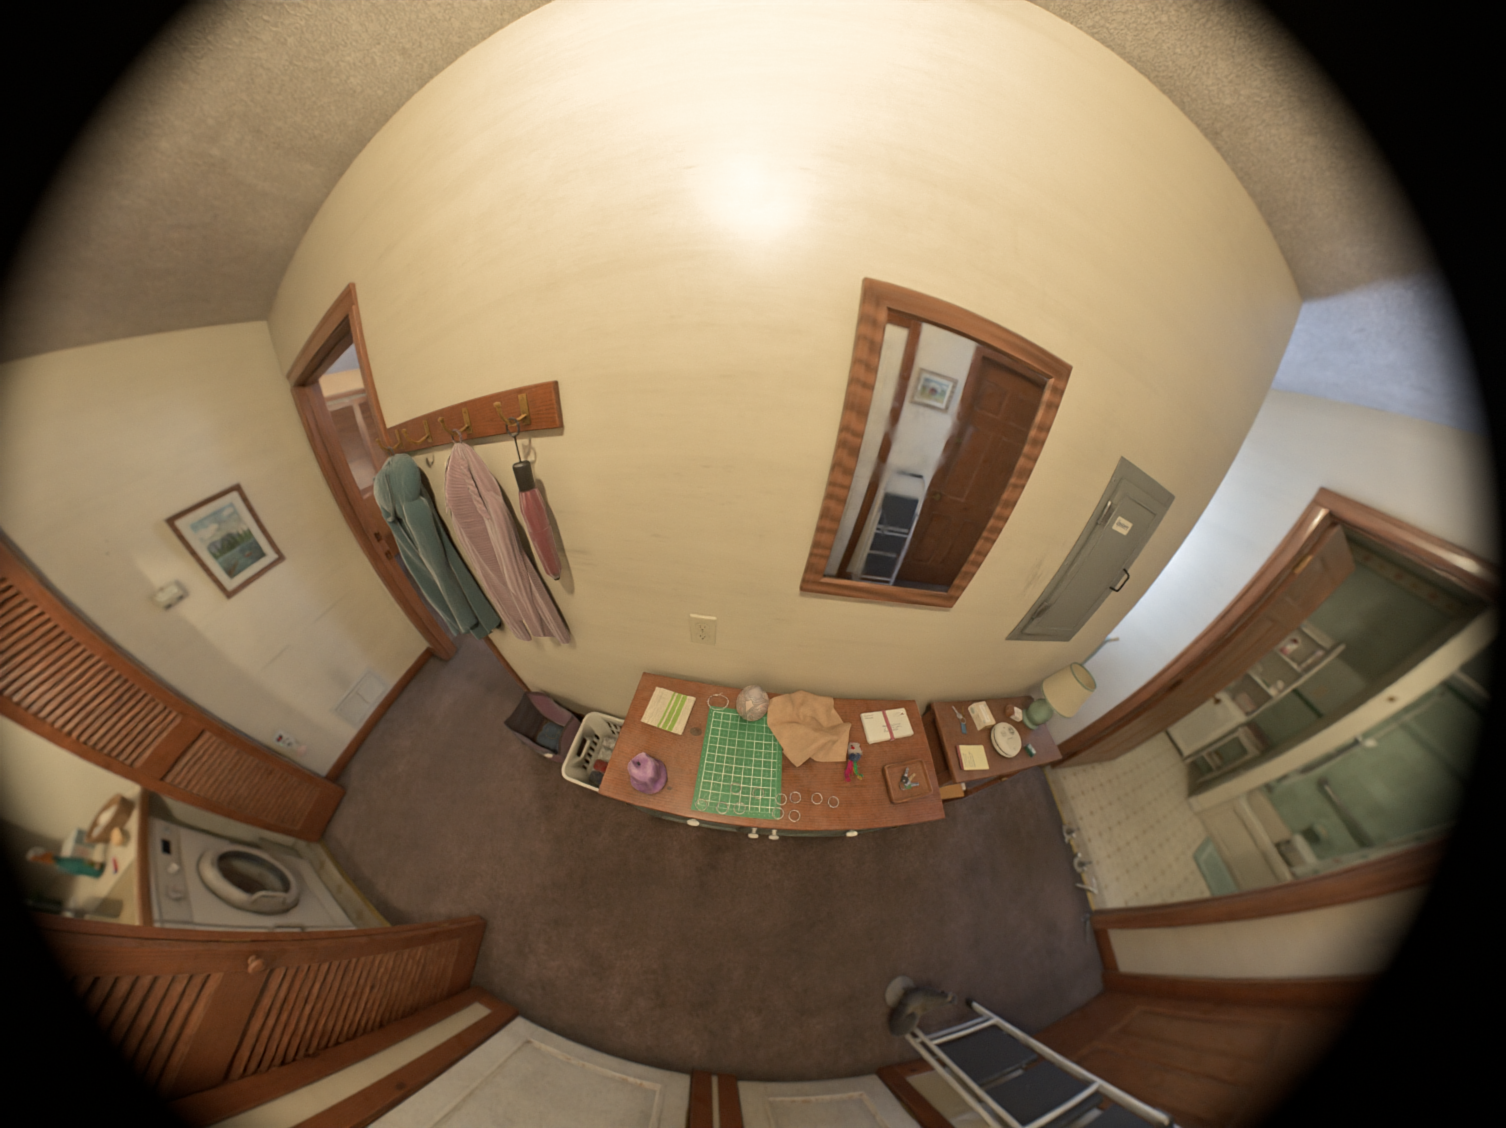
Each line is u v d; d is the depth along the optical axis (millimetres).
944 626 599
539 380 394
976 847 736
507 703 1379
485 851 688
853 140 119
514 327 332
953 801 976
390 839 513
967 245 175
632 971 433
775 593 610
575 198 198
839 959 472
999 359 244
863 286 240
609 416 430
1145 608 552
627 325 335
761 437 423
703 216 225
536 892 618
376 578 1067
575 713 1350
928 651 661
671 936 578
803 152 145
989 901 494
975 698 795
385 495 441
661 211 221
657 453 462
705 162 168
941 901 577
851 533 481
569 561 648
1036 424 274
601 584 678
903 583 531
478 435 448
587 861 794
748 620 673
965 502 397
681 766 615
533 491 467
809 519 495
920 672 721
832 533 482
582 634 835
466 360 364
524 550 597
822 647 698
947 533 442
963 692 774
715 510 513
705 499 503
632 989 370
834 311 291
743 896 738
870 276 248
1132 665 574
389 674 1127
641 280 291
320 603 685
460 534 530
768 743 675
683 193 202
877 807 511
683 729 697
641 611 714
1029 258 147
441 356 353
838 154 138
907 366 295
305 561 595
